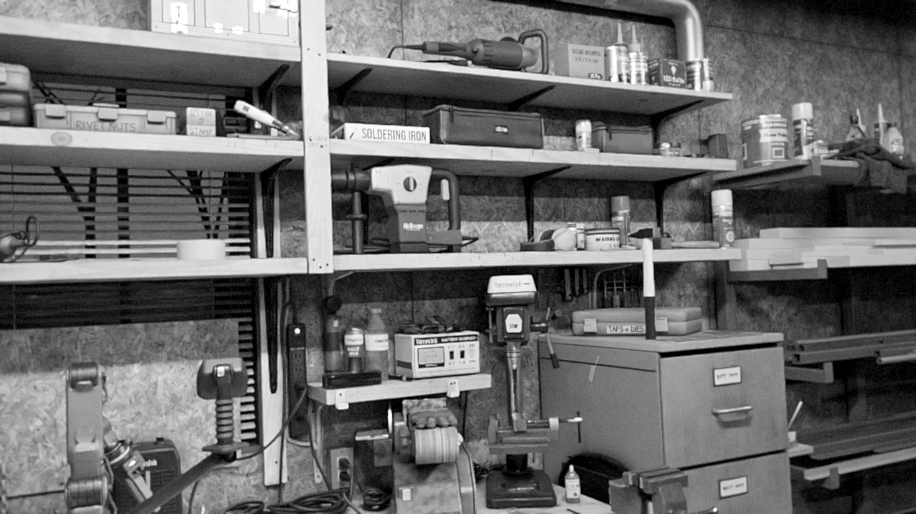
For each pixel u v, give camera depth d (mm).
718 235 2650
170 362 2077
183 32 1854
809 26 3284
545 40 2359
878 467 3322
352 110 2356
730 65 3067
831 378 2534
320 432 2256
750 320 3039
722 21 3061
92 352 1995
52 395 1949
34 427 1928
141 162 1967
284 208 2247
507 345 2326
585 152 2382
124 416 2020
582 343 2354
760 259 2851
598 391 2288
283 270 1930
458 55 2180
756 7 3149
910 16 3593
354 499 2242
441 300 2453
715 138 2925
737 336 2181
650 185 2854
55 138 1721
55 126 1734
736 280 2852
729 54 3068
